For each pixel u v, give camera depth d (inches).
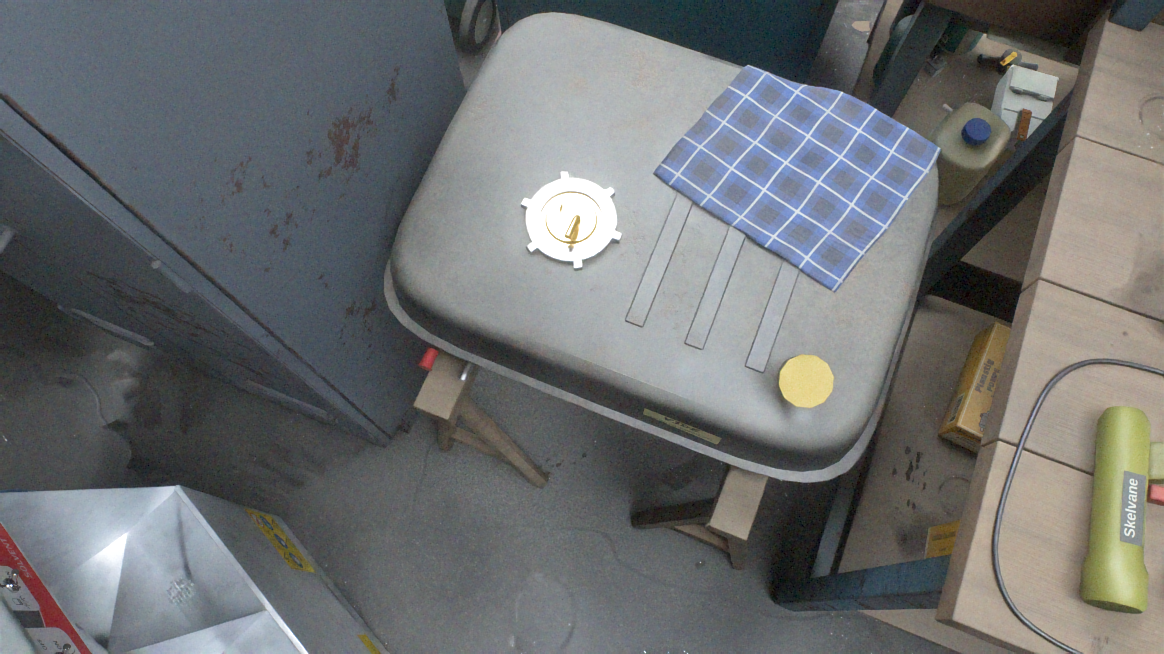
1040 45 42.92
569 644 61.65
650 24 60.90
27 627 31.56
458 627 62.02
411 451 66.05
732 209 38.92
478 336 37.98
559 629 61.97
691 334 37.12
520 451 57.20
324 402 49.63
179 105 27.39
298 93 33.75
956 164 60.91
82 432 66.54
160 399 67.36
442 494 65.02
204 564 47.59
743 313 37.59
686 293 37.89
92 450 66.09
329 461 65.81
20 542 41.10
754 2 55.00
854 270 38.22
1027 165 43.32
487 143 40.26
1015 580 28.98
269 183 34.12
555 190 39.10
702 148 39.85
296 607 50.21
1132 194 33.53
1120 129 34.46
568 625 62.06
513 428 66.61
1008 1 40.14
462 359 43.91
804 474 38.54
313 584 57.66
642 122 40.61
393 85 41.49
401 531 64.16
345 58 36.22
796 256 38.12
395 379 58.01
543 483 63.76
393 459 65.86
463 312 37.67
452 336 39.37
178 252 30.47
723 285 37.83
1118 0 35.67
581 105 40.90
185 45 26.65
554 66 41.59
